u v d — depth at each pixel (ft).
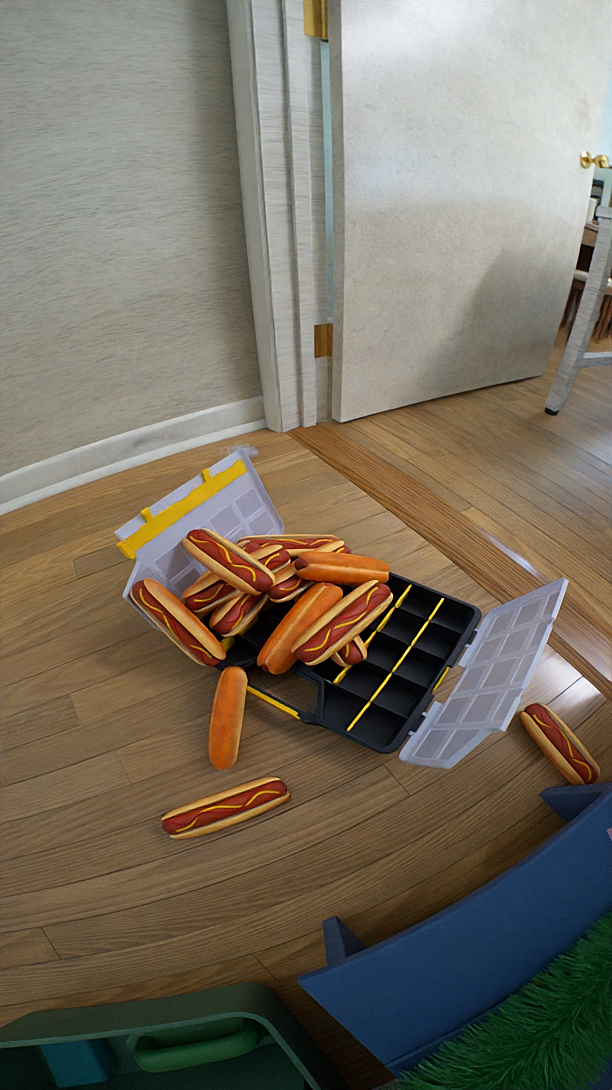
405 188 1.687
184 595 1.553
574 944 0.482
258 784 1.281
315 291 2.247
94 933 0.831
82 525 2.430
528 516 2.385
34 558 2.235
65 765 1.380
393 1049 0.314
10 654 1.762
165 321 2.205
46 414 2.290
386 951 0.557
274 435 3.098
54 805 1.242
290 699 1.627
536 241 2.427
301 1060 0.350
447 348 3.046
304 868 1.108
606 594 1.933
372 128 1.241
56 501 2.621
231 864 1.118
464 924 0.595
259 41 0.658
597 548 2.175
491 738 1.451
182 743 1.483
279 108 1.070
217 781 1.369
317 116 1.167
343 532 2.318
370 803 1.294
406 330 2.696
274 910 0.976
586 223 3.541
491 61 0.852
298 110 1.090
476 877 1.027
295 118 1.136
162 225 1.668
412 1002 0.424
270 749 1.469
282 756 1.447
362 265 2.090
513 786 1.289
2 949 0.682
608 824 0.741
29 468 2.478
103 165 1.191
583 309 2.460
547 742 1.327
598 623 1.796
